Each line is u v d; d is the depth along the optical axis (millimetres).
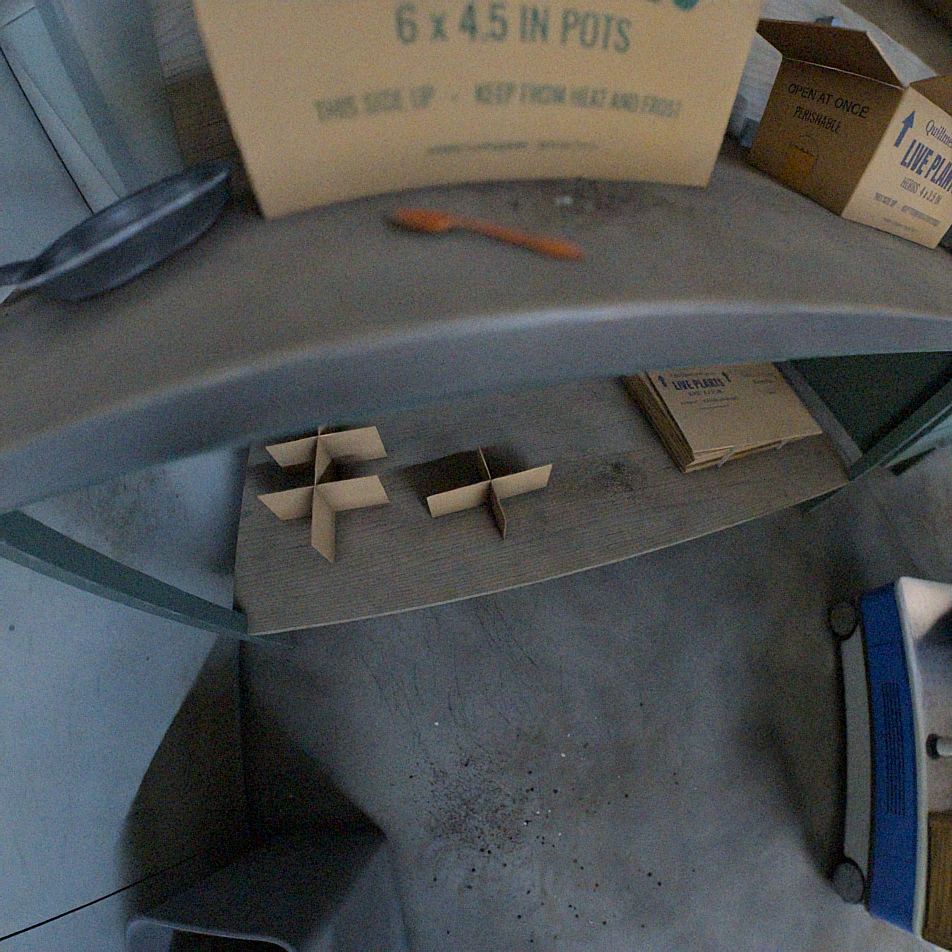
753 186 308
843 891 425
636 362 178
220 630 592
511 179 246
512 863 594
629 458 874
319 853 491
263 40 126
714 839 584
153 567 604
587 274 161
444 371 158
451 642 862
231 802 591
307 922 290
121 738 404
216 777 583
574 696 789
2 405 133
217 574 826
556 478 846
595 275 161
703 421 829
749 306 157
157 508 650
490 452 886
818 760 642
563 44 163
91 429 124
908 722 475
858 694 639
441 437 912
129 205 233
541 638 864
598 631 869
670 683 791
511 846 615
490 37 155
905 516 998
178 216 176
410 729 754
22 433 118
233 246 201
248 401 143
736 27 148
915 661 518
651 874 560
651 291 154
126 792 368
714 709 748
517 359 161
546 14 146
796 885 487
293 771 689
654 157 243
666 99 200
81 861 242
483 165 232
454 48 158
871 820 453
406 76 168
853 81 202
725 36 155
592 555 747
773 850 546
